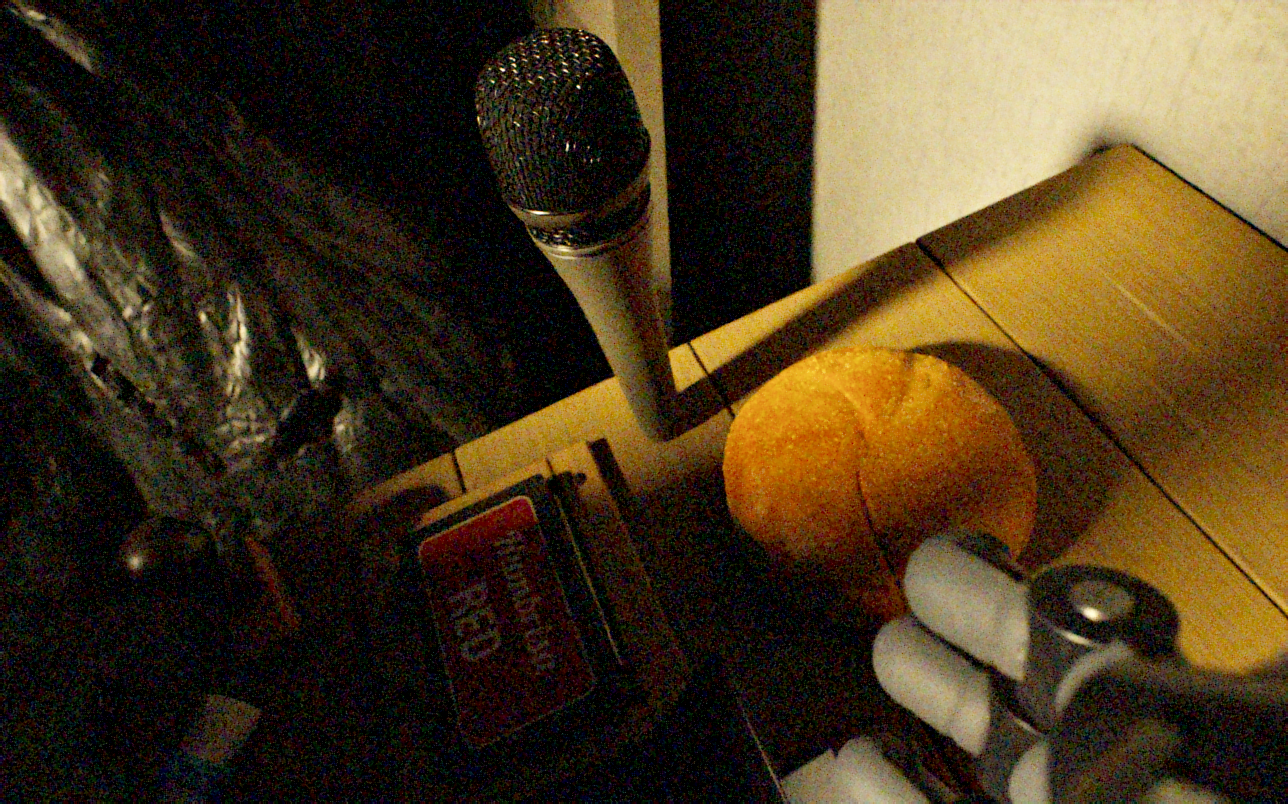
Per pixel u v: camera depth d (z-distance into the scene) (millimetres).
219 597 300
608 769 256
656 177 633
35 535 473
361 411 490
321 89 751
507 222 1438
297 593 333
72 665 334
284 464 482
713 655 210
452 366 624
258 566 324
